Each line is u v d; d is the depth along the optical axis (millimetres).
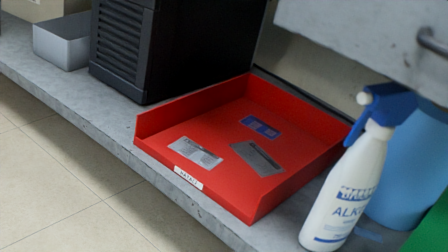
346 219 564
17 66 997
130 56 828
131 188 953
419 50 330
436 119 524
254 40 955
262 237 637
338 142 722
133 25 783
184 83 903
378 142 489
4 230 861
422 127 544
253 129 835
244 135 819
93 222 881
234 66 972
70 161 1013
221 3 813
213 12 816
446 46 287
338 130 782
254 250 621
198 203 684
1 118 1136
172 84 883
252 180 724
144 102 867
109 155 1033
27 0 1159
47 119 1134
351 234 646
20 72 975
